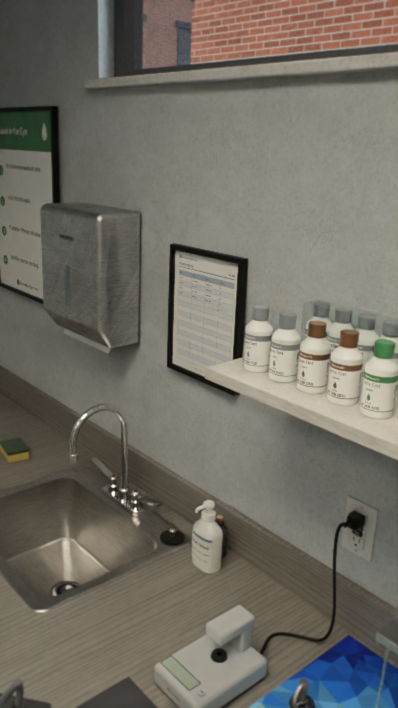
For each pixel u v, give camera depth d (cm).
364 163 110.8
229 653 116.3
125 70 164.3
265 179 128.3
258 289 134.9
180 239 151.3
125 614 131.5
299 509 136.8
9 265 219.6
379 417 94.5
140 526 161.7
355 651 124.1
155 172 154.1
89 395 196.3
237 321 137.9
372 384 93.6
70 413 203.3
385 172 108.1
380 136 107.6
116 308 162.2
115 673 116.8
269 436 139.9
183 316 153.0
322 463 129.7
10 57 197.8
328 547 132.3
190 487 161.7
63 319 174.8
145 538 159.5
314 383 102.9
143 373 172.3
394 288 110.5
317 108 116.1
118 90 159.6
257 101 126.5
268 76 120.8
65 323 176.5
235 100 130.8
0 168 212.4
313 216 120.9
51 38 178.6
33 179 196.8
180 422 163.5
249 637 116.7
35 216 199.8
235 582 142.5
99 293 158.1
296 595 139.1
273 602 136.7
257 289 135.2
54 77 180.8
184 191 147.4
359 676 118.2
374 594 125.3
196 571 145.7
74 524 186.2
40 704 59.9
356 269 115.7
